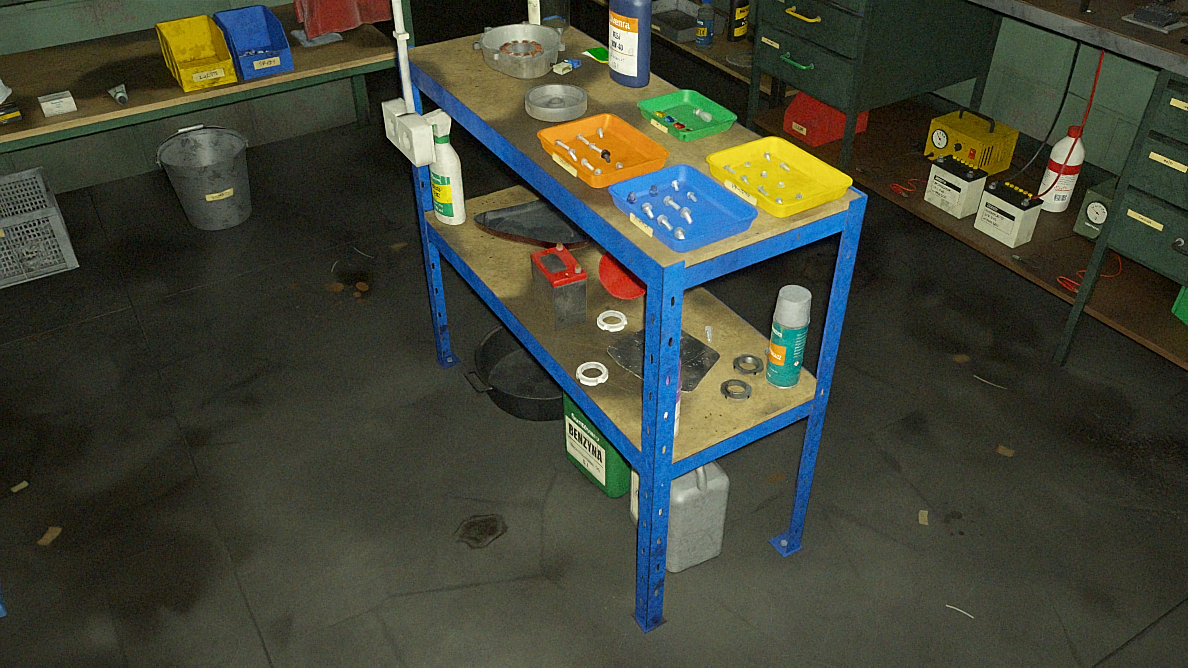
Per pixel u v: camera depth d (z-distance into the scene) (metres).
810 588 1.939
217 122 3.437
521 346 2.556
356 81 3.575
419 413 2.369
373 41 3.034
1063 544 2.025
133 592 1.942
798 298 1.641
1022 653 1.815
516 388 2.435
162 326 2.664
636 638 1.847
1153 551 2.009
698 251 1.384
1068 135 2.631
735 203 1.451
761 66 3.106
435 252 2.349
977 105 3.146
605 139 1.673
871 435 2.295
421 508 2.118
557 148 1.585
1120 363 2.507
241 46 2.961
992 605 1.903
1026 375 2.470
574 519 2.090
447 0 4.872
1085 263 2.527
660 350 1.435
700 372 1.782
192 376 2.489
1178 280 2.141
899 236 3.019
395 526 2.077
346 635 1.857
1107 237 2.252
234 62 2.838
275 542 2.044
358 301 2.755
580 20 4.456
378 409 2.382
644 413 1.549
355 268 2.893
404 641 1.845
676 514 1.851
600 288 2.011
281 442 2.289
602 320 1.920
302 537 2.054
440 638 1.850
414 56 1.996
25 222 2.753
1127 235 2.191
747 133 1.693
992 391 2.421
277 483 2.182
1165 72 2.012
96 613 1.902
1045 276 2.479
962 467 2.208
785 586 1.943
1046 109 2.974
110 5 3.062
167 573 1.980
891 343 2.581
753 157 1.608
